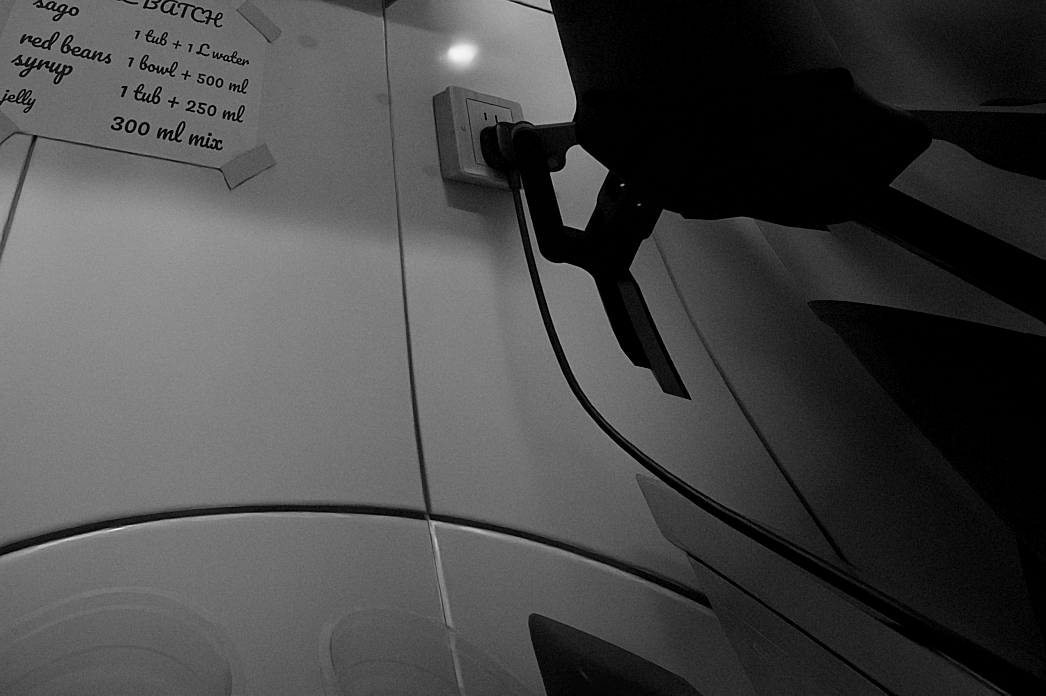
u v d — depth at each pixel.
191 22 0.471
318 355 0.389
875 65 0.375
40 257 0.351
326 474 0.361
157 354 0.351
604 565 0.413
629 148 0.236
